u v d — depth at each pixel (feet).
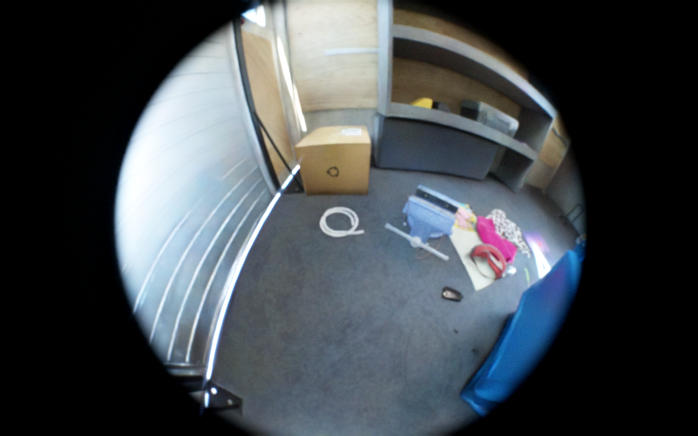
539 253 1.153
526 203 2.106
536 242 1.307
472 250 1.261
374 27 1.075
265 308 1.083
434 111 1.579
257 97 1.442
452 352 0.738
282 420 0.372
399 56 1.475
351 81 2.025
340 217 1.877
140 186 0.284
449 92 1.872
